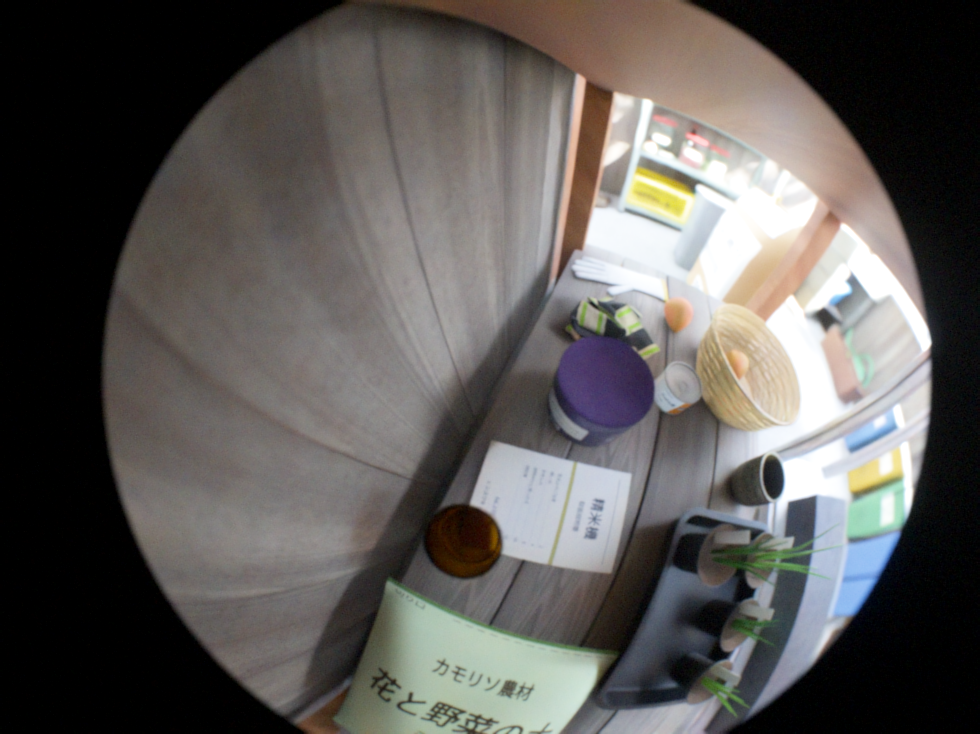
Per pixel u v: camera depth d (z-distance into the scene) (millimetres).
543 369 413
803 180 130
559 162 408
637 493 313
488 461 334
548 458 338
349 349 165
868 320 473
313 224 94
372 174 111
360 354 179
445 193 186
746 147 636
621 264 610
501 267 385
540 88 196
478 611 229
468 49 81
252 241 64
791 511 293
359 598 258
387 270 171
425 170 149
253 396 93
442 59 76
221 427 72
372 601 306
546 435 358
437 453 424
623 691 135
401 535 373
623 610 224
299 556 138
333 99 50
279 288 92
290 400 123
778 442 545
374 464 244
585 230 543
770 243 376
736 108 69
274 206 65
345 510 206
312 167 72
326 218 100
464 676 137
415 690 109
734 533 185
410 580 245
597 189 459
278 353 105
